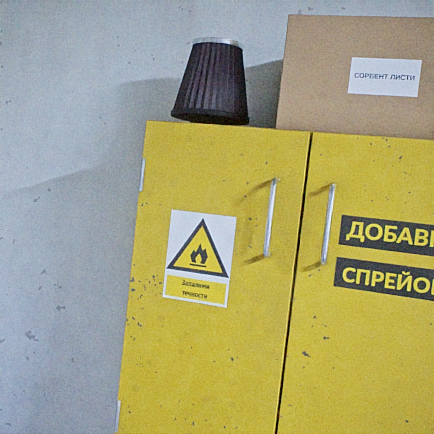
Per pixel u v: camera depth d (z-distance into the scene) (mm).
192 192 1061
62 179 1486
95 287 1463
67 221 1484
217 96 1133
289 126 1035
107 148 1446
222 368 1050
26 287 1524
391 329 961
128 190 1431
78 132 1469
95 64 1452
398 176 953
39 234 1509
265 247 983
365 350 974
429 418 946
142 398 1099
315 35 1020
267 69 1321
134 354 1102
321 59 1018
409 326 952
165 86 1396
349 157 976
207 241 1054
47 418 1512
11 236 1535
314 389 1001
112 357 1452
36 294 1515
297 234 1006
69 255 1484
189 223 1064
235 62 1156
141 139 1418
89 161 1462
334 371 990
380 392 968
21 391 1534
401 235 953
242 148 1032
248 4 1331
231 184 1039
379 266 964
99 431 1467
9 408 1547
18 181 1525
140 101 1417
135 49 1418
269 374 1024
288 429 1016
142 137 1417
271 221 982
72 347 1486
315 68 1021
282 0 1308
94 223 1460
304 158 999
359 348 977
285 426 1017
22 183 1522
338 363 988
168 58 1393
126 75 1427
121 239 1439
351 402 983
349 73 1005
